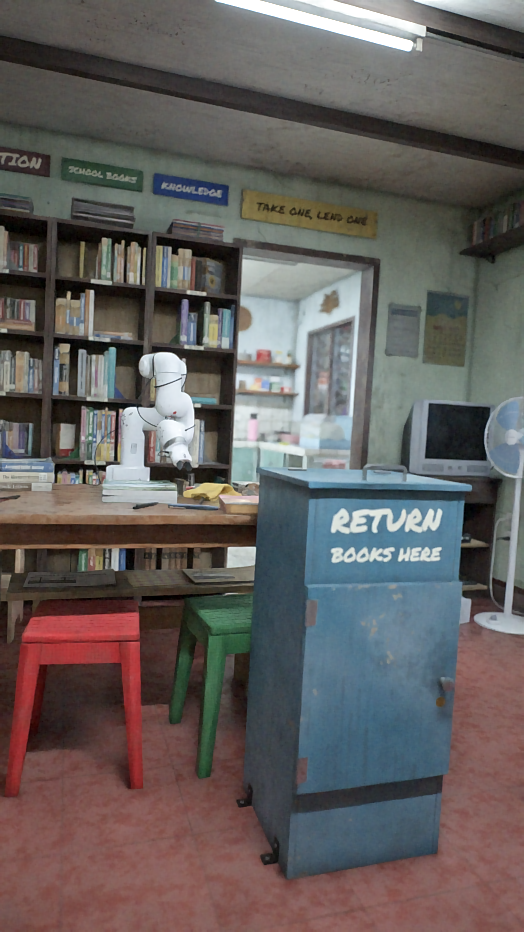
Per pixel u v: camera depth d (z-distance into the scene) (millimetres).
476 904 1288
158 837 1442
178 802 1578
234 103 2666
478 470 3600
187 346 3173
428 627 1361
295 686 1314
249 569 2299
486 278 3879
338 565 1305
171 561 3256
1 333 2952
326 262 3741
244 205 3481
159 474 3468
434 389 3951
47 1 2173
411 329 3865
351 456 3959
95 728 1930
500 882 1356
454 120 2845
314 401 6824
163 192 3345
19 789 1592
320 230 3636
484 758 1874
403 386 3883
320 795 1336
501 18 2135
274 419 7099
